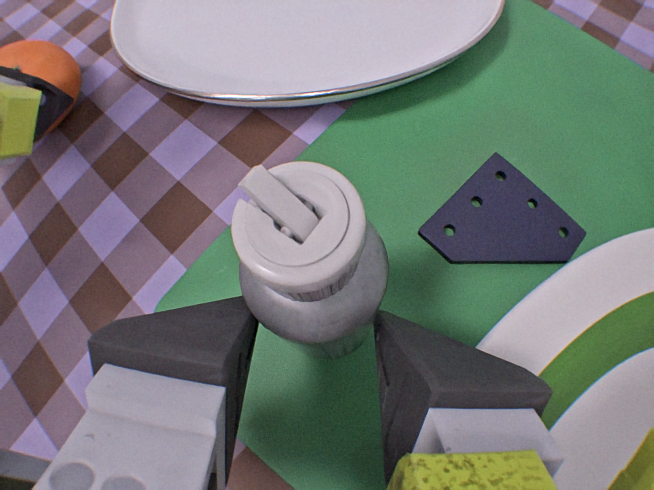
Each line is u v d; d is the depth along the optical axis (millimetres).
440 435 58
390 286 163
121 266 178
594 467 118
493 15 183
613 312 120
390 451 84
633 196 169
